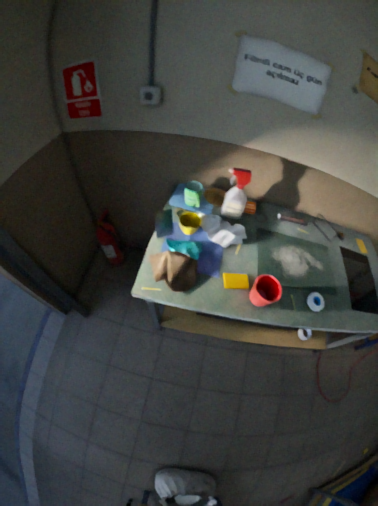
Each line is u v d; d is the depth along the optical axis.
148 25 0.404
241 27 0.368
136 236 1.646
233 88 0.616
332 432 0.830
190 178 1.062
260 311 0.696
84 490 0.452
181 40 0.468
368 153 0.610
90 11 0.258
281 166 0.863
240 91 0.620
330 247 0.908
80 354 1.214
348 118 0.533
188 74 0.601
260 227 0.943
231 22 0.355
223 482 0.688
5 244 0.577
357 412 0.882
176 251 0.822
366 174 0.703
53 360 1.150
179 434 0.956
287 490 0.476
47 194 0.954
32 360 1.111
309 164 0.802
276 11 0.224
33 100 0.577
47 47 0.396
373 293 0.751
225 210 0.924
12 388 0.917
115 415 0.996
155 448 0.878
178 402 1.094
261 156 0.851
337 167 0.753
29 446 0.608
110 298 1.492
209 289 0.739
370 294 0.748
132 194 1.251
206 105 0.708
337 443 0.724
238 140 0.815
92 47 0.481
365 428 0.700
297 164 0.825
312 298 0.712
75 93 0.695
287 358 1.282
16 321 1.261
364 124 0.508
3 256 0.700
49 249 1.080
